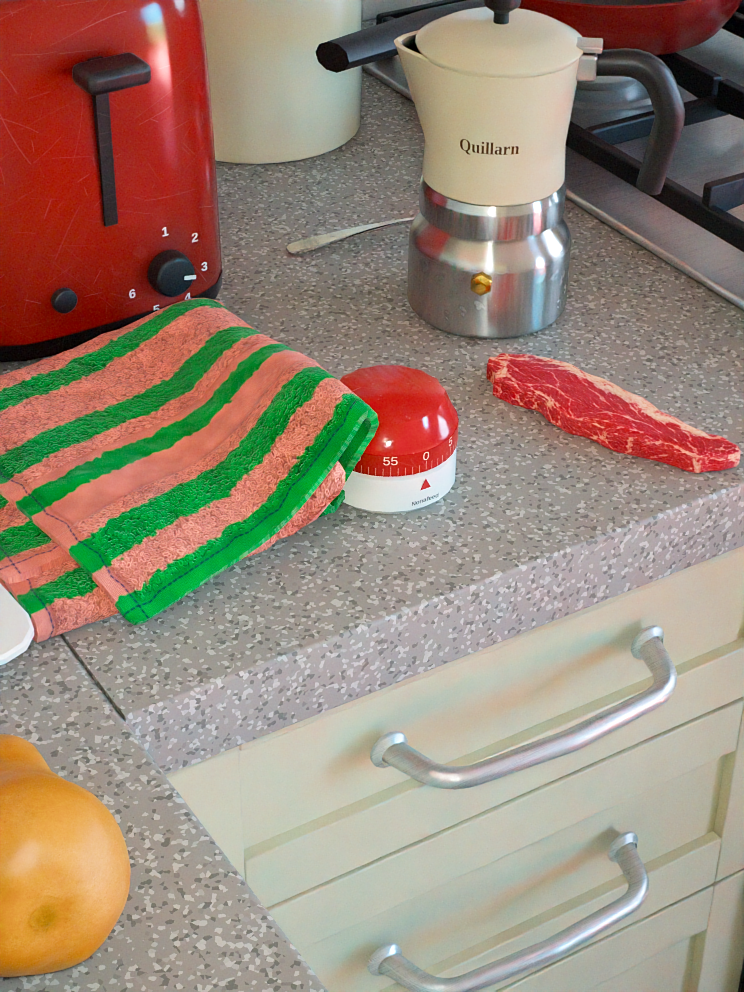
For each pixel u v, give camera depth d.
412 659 0.824
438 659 0.833
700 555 0.899
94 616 0.789
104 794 0.711
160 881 0.674
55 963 0.620
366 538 0.849
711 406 0.947
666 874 1.102
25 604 0.782
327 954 0.976
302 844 0.908
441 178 0.965
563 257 0.994
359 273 1.060
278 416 0.836
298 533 0.852
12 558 0.800
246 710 0.783
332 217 1.119
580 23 1.174
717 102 1.184
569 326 1.013
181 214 0.971
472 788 0.959
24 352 0.959
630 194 1.135
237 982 0.636
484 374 0.970
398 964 0.980
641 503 0.875
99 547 0.797
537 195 0.963
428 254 0.987
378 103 1.262
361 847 0.934
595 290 1.047
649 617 0.980
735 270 1.055
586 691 0.983
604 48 1.189
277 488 0.820
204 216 0.985
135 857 0.684
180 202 0.967
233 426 0.851
